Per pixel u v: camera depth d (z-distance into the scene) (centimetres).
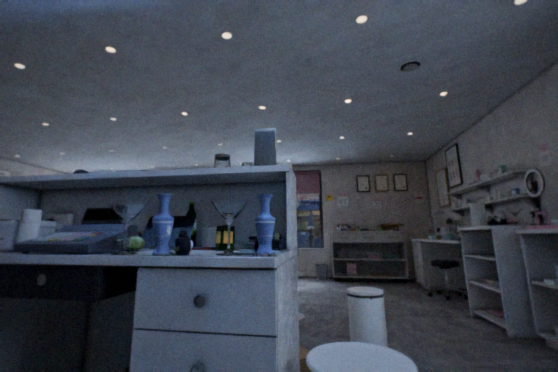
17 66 272.0
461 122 411.2
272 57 259.8
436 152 556.6
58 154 566.0
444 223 532.4
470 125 422.5
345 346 101.7
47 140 483.1
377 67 275.9
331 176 644.3
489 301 310.8
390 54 256.1
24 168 629.0
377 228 566.1
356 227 614.4
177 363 85.5
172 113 377.9
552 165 277.1
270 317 83.7
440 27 223.1
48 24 218.5
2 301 118.5
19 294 99.0
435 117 393.4
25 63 267.7
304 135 462.4
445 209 525.6
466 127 430.3
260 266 85.9
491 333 260.6
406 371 82.7
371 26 221.8
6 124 413.6
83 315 157.5
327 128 432.5
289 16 211.3
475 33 229.9
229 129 435.3
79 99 338.5
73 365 150.1
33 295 98.0
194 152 554.8
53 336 139.9
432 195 585.7
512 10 206.6
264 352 82.2
